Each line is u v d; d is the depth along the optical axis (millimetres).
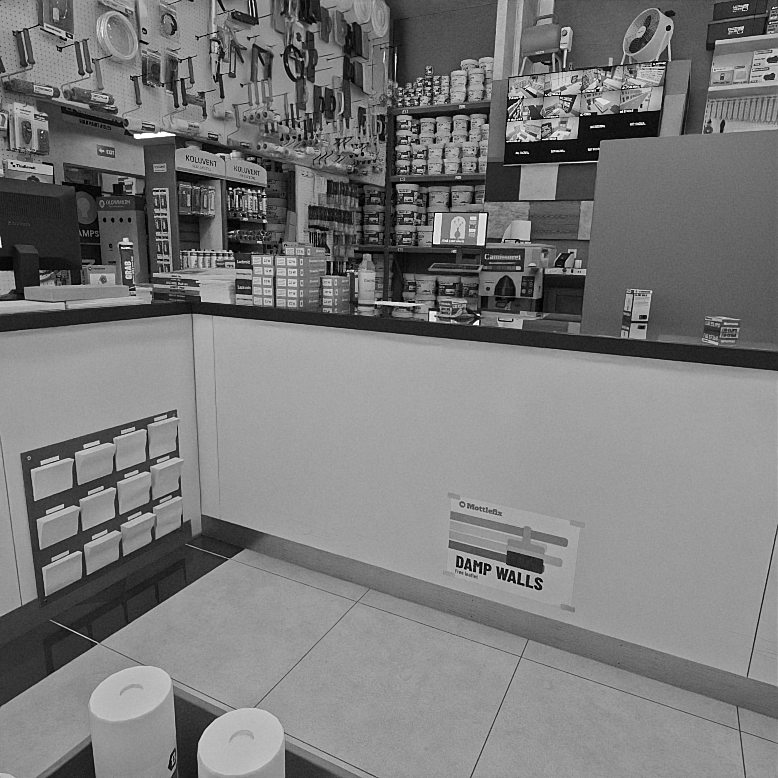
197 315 2302
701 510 1588
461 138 6925
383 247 7396
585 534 1750
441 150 6887
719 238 2096
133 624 1914
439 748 1469
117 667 1716
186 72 4147
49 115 7561
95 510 2015
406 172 7121
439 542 1990
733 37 5569
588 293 2352
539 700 1641
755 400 1480
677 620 1674
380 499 2068
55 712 1544
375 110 6576
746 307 2095
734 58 5834
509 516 1852
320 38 5450
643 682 1724
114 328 2004
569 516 1762
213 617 1964
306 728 1518
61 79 3357
